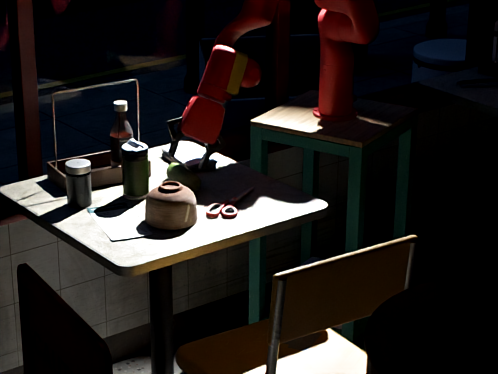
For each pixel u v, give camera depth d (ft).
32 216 10.203
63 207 10.252
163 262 9.360
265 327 10.110
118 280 12.533
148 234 9.684
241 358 9.663
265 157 12.006
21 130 11.671
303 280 8.456
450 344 3.017
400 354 3.033
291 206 10.147
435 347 3.022
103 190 10.568
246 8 10.675
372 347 3.091
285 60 13.093
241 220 9.915
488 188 15.275
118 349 12.829
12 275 11.803
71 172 10.103
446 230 15.094
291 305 8.505
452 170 14.798
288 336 8.626
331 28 11.493
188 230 9.764
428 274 14.559
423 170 14.515
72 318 4.515
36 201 10.385
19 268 4.948
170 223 9.740
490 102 12.426
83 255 12.189
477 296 3.229
